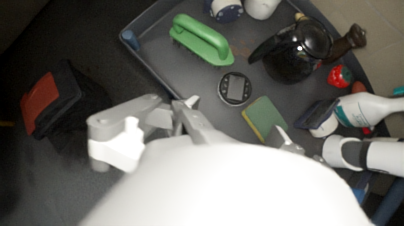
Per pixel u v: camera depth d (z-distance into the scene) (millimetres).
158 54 358
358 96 270
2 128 1029
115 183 1064
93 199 1047
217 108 354
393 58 301
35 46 1106
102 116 61
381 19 273
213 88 357
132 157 58
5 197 981
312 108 345
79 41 1125
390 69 322
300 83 367
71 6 1146
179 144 65
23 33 1109
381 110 206
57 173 1045
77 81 674
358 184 308
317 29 238
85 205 1039
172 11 367
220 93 330
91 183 1055
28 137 1048
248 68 364
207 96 355
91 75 1110
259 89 361
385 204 274
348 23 383
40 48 1107
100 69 1115
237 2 304
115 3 1158
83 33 1130
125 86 1114
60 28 1127
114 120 64
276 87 363
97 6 1152
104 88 1107
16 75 1076
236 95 329
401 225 1122
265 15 353
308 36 239
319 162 88
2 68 1072
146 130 100
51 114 618
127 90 1113
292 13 381
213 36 279
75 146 1069
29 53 1098
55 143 1071
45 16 1131
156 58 357
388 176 565
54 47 1113
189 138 72
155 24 362
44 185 1028
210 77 359
